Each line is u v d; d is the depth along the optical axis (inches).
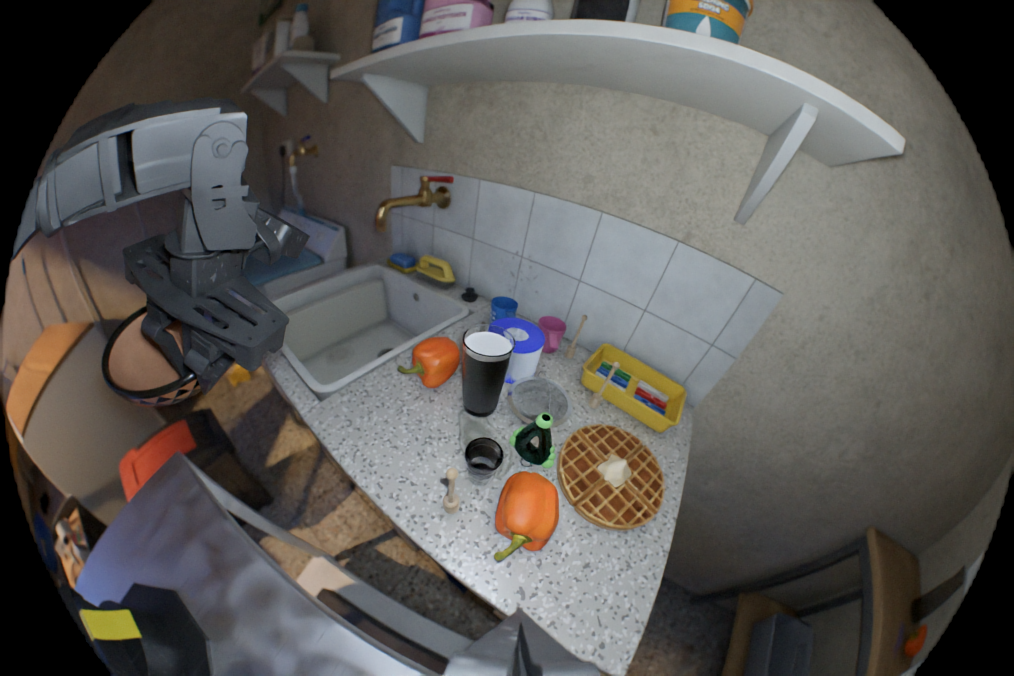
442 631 24.76
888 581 7.60
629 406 18.79
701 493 25.10
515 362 18.89
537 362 20.07
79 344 13.04
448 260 29.09
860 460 13.21
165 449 19.11
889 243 7.67
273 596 7.70
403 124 20.22
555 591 10.09
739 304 15.67
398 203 20.95
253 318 5.61
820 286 11.94
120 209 21.86
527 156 19.03
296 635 6.84
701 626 29.74
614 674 7.34
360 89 23.09
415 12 11.40
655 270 18.10
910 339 8.36
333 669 6.31
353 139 27.94
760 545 23.00
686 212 15.21
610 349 22.90
